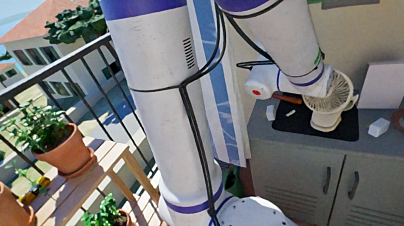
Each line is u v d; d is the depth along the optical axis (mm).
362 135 707
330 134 740
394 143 654
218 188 471
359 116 775
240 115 748
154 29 281
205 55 613
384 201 754
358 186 760
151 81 316
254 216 438
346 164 718
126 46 296
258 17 299
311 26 369
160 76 313
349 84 632
